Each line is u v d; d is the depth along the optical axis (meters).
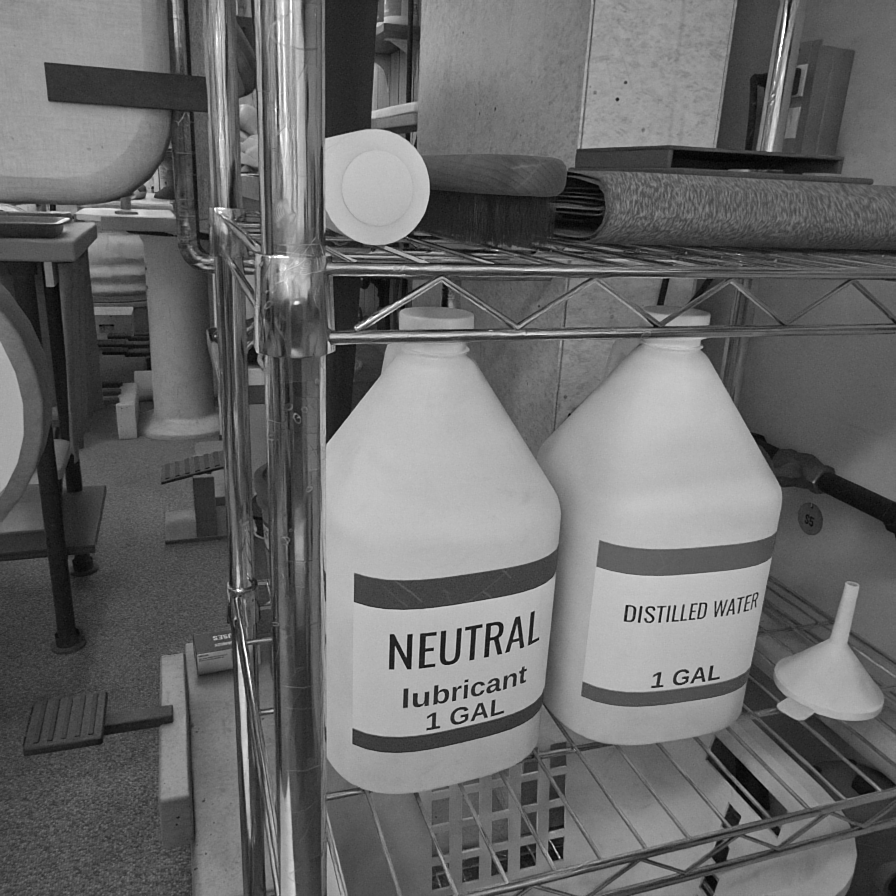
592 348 0.890
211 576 1.844
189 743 1.167
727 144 0.976
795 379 0.892
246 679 0.621
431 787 0.508
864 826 0.535
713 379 0.534
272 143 0.286
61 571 1.490
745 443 0.531
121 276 4.179
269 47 0.277
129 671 1.485
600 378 0.906
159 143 0.748
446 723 0.495
